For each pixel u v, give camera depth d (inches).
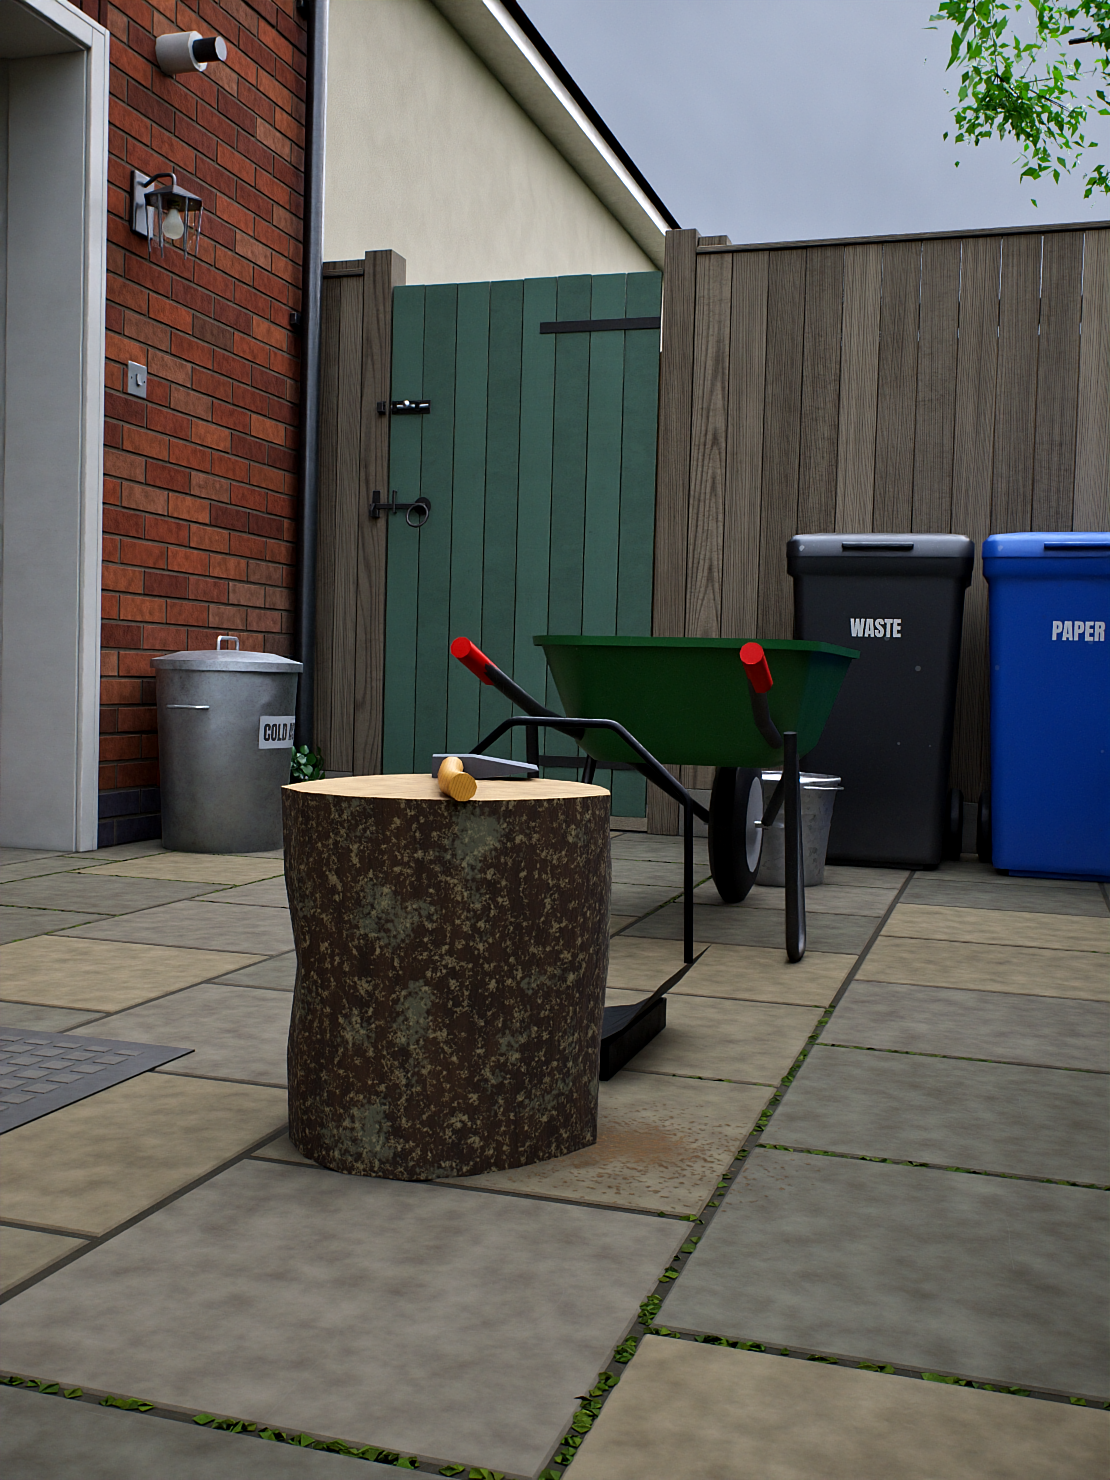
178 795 151.13
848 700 151.99
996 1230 51.00
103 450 149.77
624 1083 68.35
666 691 99.97
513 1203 52.37
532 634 185.82
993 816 149.55
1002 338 167.46
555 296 183.50
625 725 102.55
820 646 98.51
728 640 95.88
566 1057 57.58
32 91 146.71
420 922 54.25
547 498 184.65
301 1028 56.44
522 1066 55.96
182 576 164.73
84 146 145.26
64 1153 56.42
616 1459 35.31
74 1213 50.24
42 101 146.39
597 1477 34.49
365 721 193.28
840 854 154.00
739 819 121.77
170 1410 37.21
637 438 180.91
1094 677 144.45
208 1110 62.45
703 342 177.98
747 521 177.01
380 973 54.75
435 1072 54.82
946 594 148.19
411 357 189.73
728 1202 53.03
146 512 157.79
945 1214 52.42
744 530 177.16
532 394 184.82
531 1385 38.89
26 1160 55.50
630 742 73.58
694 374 178.44
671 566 180.04
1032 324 166.42
